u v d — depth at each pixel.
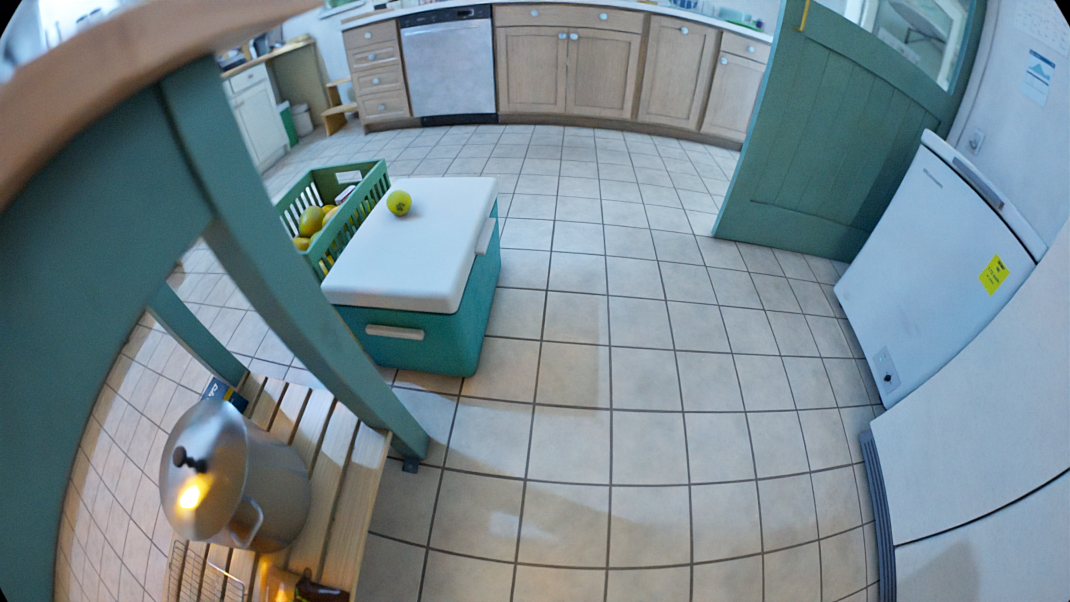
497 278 1.131
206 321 1.019
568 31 1.602
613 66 1.692
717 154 1.960
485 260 0.909
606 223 1.364
